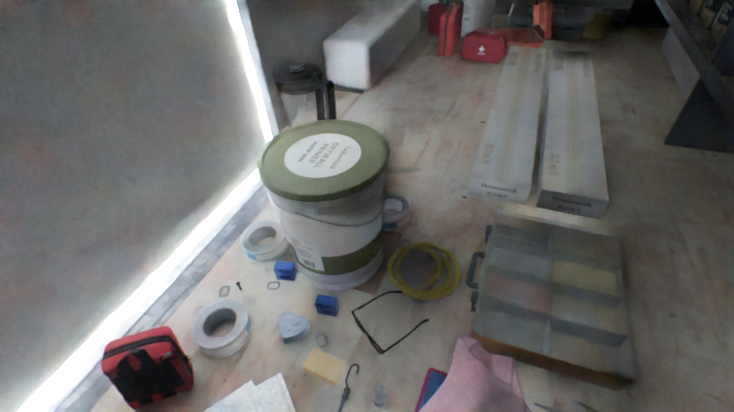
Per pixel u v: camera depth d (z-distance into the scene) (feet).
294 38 5.259
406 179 4.447
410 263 3.508
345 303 3.219
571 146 4.349
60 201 3.040
